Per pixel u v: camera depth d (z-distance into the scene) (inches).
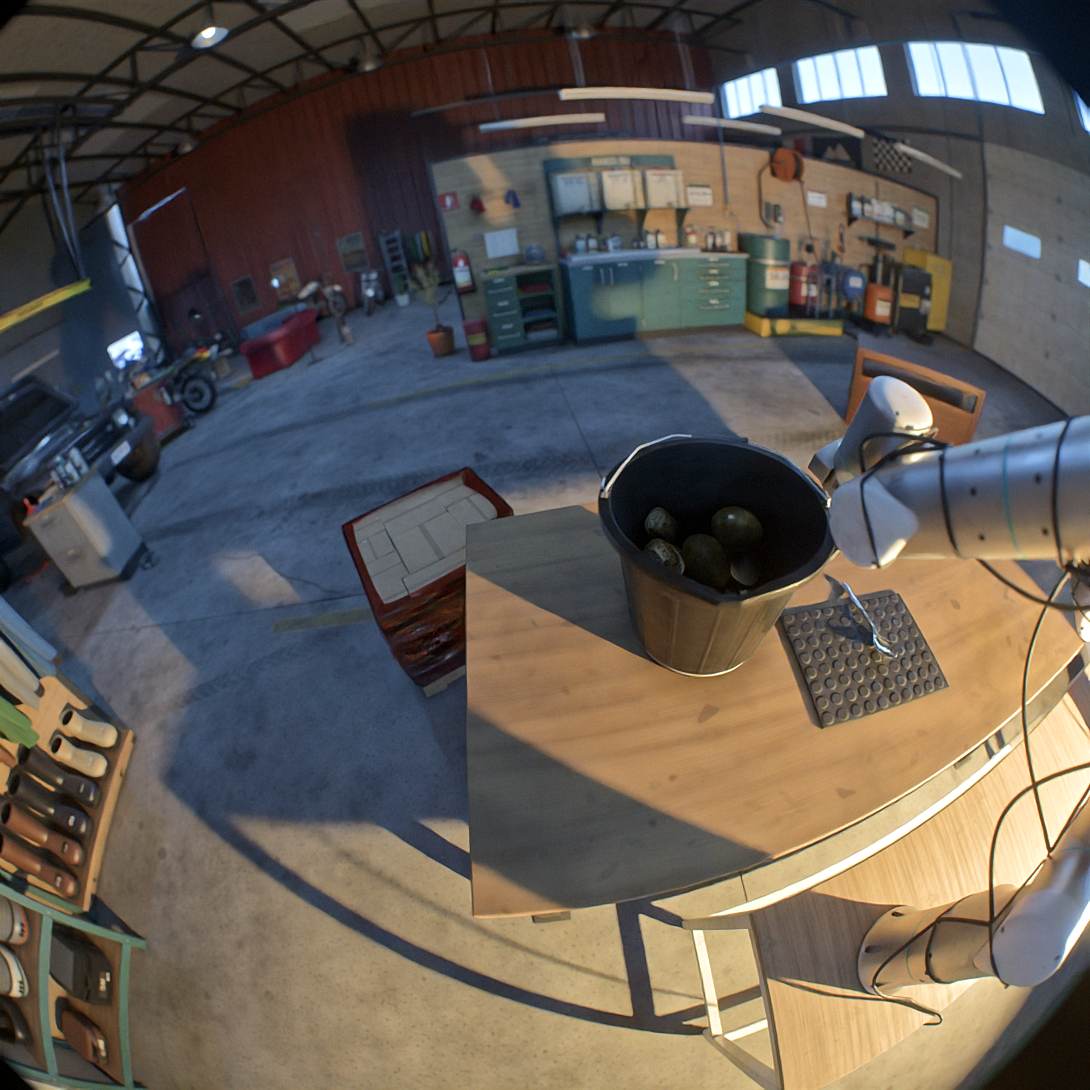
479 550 37.82
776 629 26.28
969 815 14.89
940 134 82.86
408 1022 28.11
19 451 103.52
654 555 26.18
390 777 53.24
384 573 57.08
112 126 133.42
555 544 36.71
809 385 117.93
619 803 20.49
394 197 340.81
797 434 97.43
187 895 38.83
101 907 33.40
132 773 54.70
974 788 16.03
